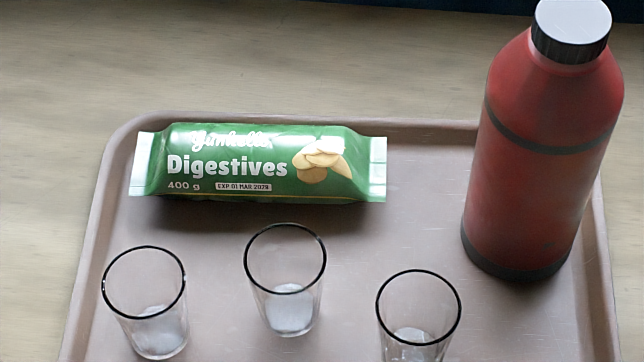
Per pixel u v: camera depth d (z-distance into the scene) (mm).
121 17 1023
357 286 843
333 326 823
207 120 923
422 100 957
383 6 1085
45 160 925
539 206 747
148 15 1024
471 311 828
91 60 992
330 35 1005
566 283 841
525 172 718
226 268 855
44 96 967
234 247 866
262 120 921
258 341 816
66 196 903
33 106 961
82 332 812
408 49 992
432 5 1076
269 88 968
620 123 937
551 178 718
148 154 885
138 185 868
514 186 737
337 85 969
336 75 976
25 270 861
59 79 979
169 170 844
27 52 999
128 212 888
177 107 957
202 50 996
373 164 875
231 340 817
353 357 807
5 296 847
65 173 917
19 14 1028
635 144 924
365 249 863
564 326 819
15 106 961
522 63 674
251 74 978
